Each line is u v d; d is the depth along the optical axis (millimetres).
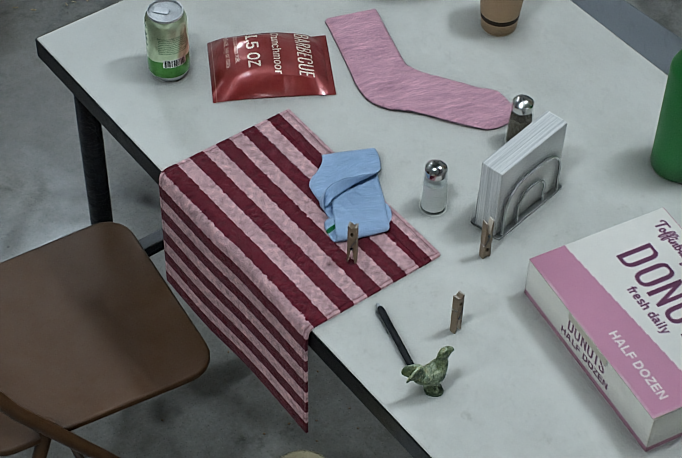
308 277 2340
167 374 2584
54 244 2761
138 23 2706
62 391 2557
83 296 2686
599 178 2489
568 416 2192
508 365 2247
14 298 2681
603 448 2158
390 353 2257
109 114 2562
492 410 2196
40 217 3421
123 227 2790
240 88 2582
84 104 2624
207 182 2461
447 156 2514
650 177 2492
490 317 2303
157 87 2604
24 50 3766
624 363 2162
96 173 2863
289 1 2751
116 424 3075
